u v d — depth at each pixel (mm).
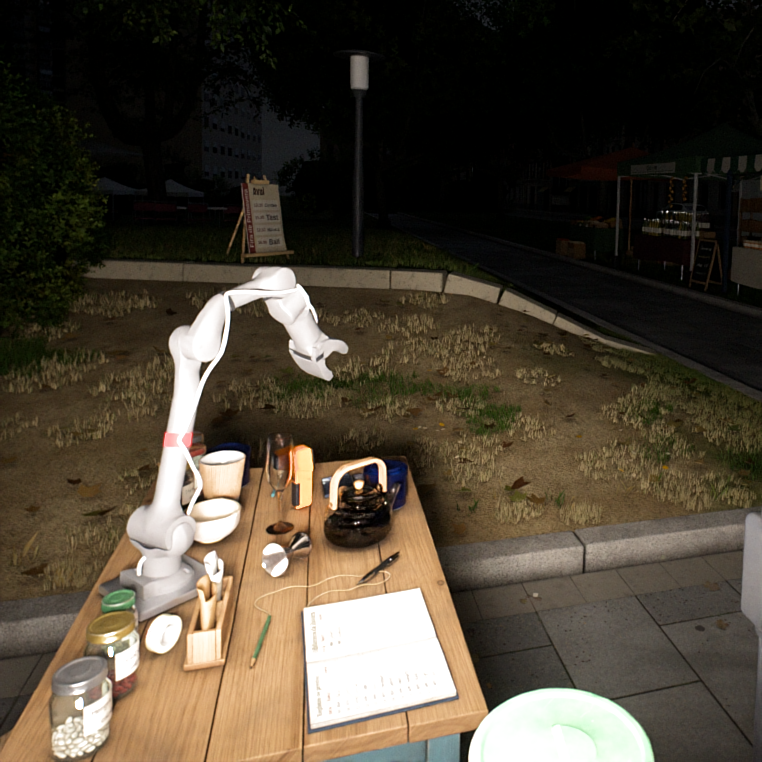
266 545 1528
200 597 1141
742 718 2094
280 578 1400
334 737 996
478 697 1085
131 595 1171
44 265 4978
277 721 1023
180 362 1364
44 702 1046
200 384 1374
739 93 17971
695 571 2916
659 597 2719
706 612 2629
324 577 1408
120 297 5937
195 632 1126
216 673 1120
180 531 1312
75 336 4888
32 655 2272
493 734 329
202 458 1719
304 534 1472
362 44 26015
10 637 2253
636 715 2093
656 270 14207
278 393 4074
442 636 1232
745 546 843
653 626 2533
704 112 20844
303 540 1464
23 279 4697
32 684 2141
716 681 2253
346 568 1444
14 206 4913
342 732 1006
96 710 949
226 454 1767
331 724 1017
